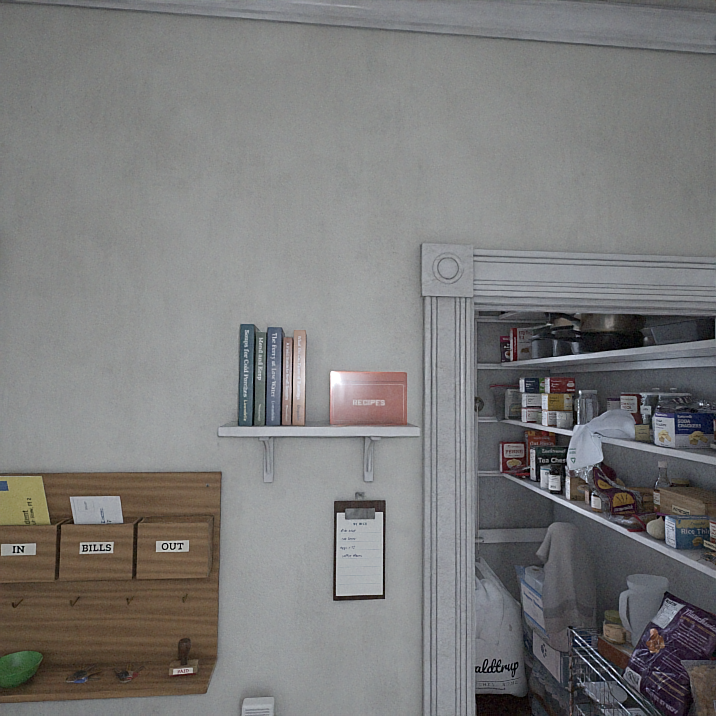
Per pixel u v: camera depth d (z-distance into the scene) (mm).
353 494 1231
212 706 1176
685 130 1363
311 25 1279
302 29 1277
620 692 2085
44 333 1182
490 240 1296
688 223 1351
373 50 1292
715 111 1374
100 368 1190
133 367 1197
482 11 1287
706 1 1289
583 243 1320
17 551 1083
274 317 1234
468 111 1308
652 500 2080
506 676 2786
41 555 1088
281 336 1083
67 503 1155
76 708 1148
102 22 1230
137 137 1225
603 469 2310
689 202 1354
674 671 1644
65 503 1155
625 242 1331
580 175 1328
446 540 1232
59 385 1179
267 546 1206
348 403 1122
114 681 1074
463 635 1220
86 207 1205
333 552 1220
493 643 2708
